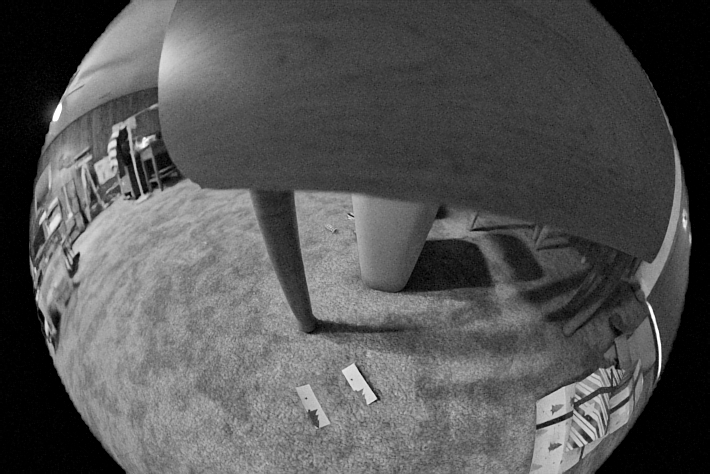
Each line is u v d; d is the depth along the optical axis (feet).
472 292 1.682
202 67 0.224
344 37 0.203
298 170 0.367
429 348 1.249
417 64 0.218
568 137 0.195
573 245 2.408
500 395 0.827
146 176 4.258
